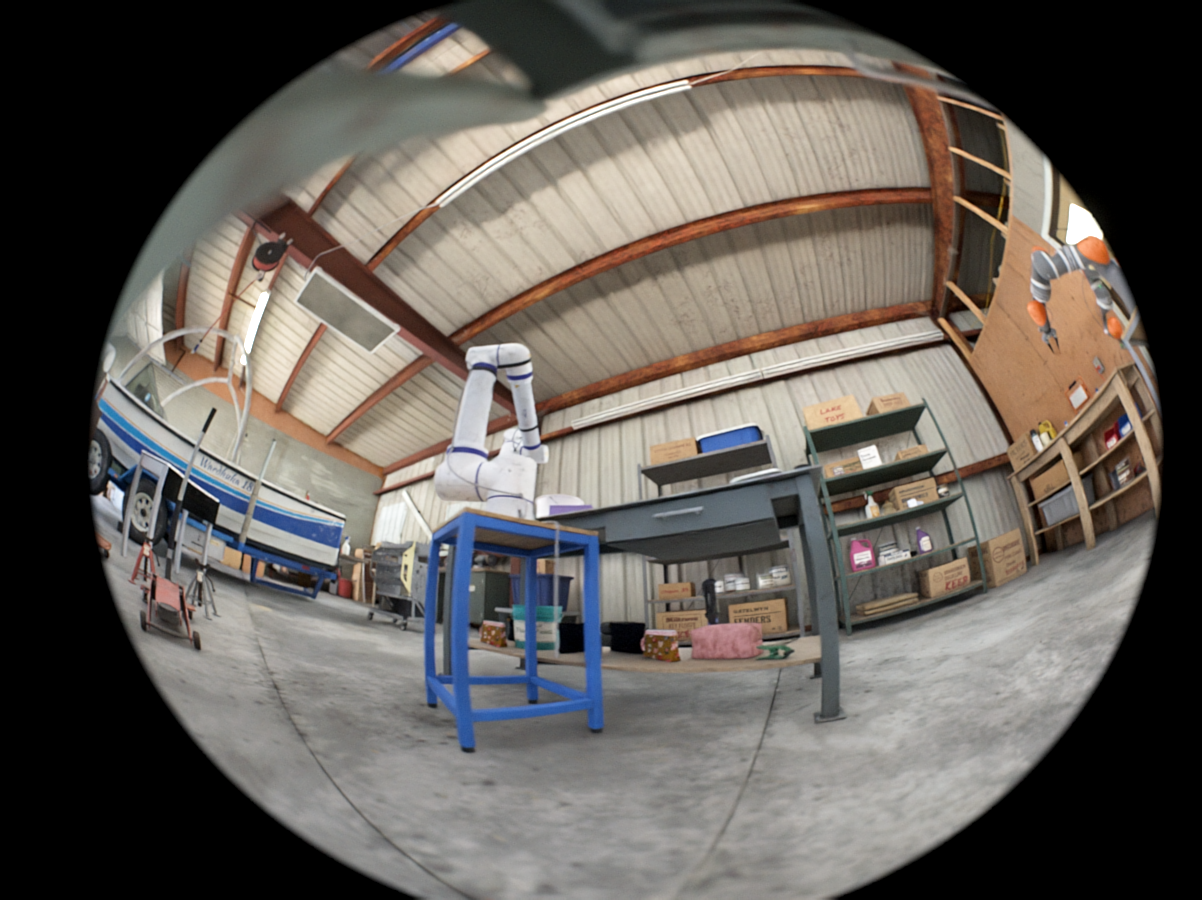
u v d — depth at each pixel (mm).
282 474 4674
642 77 1142
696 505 1054
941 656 672
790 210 2183
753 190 2187
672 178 2167
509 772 410
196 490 862
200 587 522
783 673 1194
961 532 2008
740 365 3978
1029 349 1222
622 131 1715
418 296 3228
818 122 1294
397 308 3028
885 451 2729
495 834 174
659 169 2103
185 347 2104
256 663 433
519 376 1368
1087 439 666
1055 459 1091
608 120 1599
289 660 629
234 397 2528
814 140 1512
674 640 1044
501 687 1149
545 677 1439
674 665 938
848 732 446
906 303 3014
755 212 2367
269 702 275
